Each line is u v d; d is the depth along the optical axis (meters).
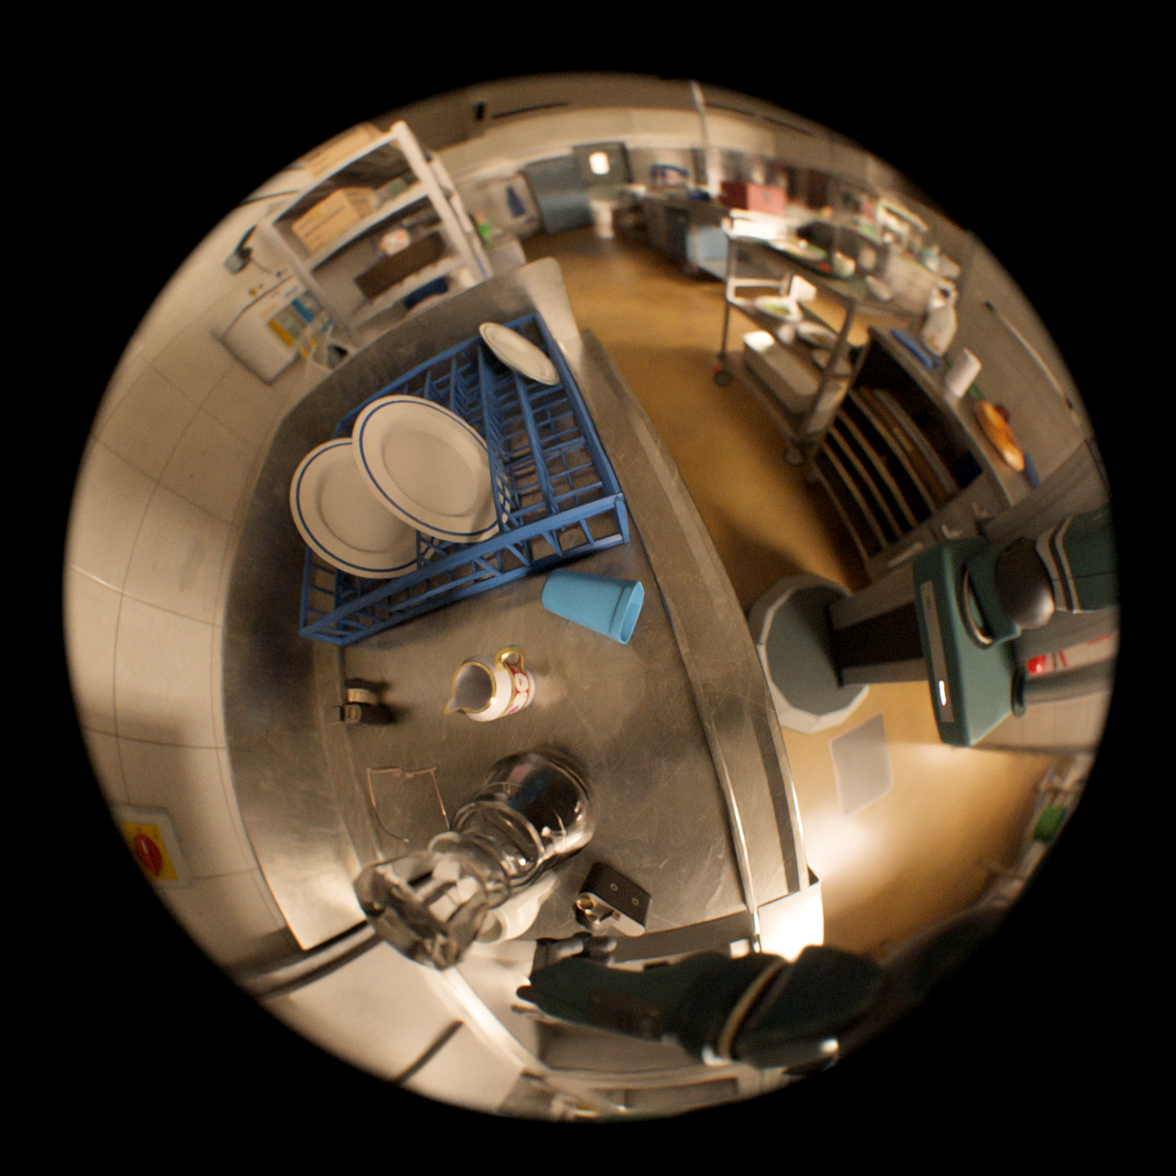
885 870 0.666
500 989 0.291
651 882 0.270
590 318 1.918
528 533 0.305
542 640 0.373
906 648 0.492
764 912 0.226
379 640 0.422
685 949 0.227
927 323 0.317
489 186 2.086
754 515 1.260
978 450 0.303
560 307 0.455
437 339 0.442
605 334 1.807
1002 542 0.200
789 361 1.192
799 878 0.226
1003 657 0.188
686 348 1.630
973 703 0.196
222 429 0.269
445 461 0.360
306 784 0.321
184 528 0.209
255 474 0.378
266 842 0.190
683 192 1.310
